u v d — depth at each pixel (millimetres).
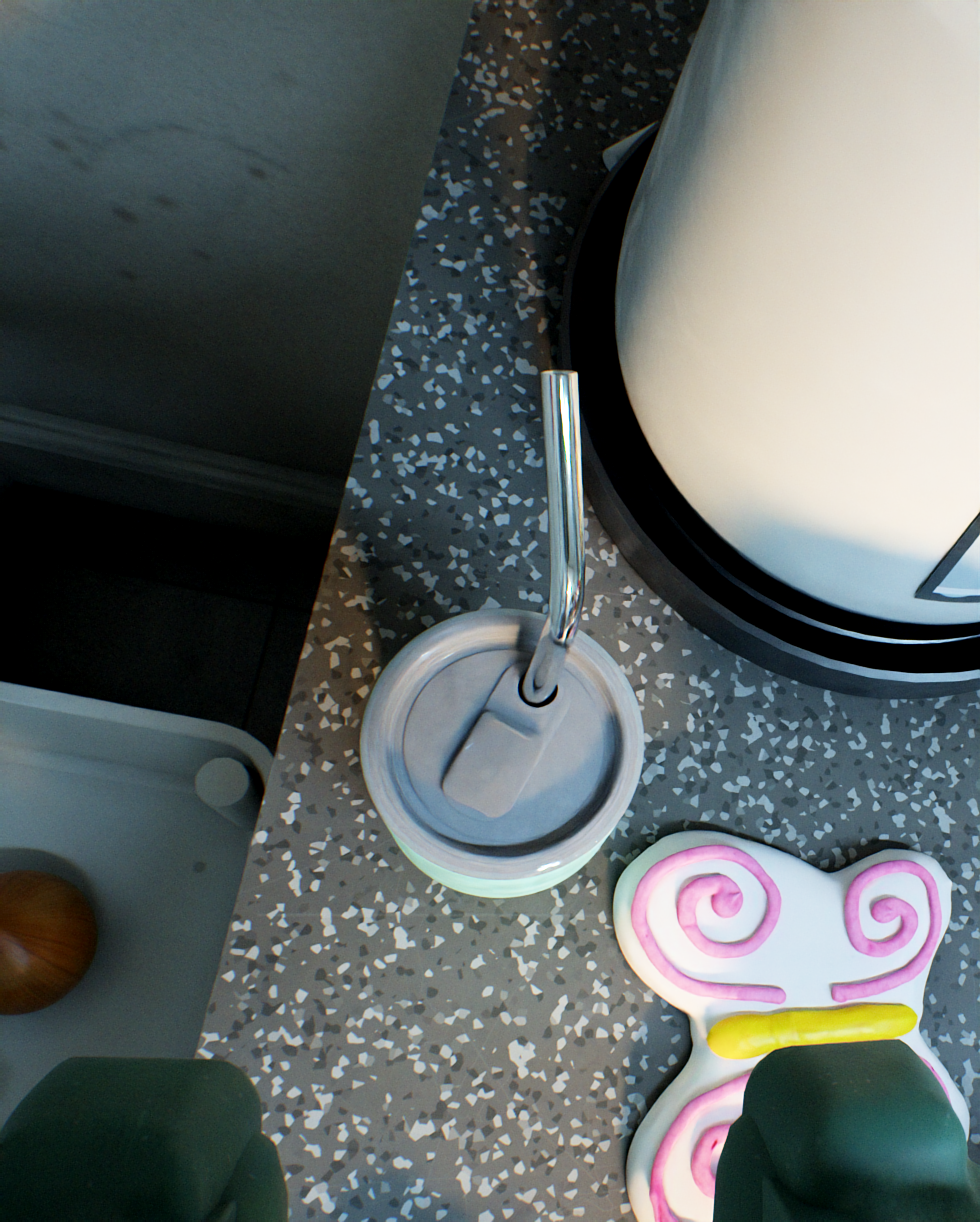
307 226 732
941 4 173
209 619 1186
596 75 372
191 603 1185
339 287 791
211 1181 89
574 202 362
